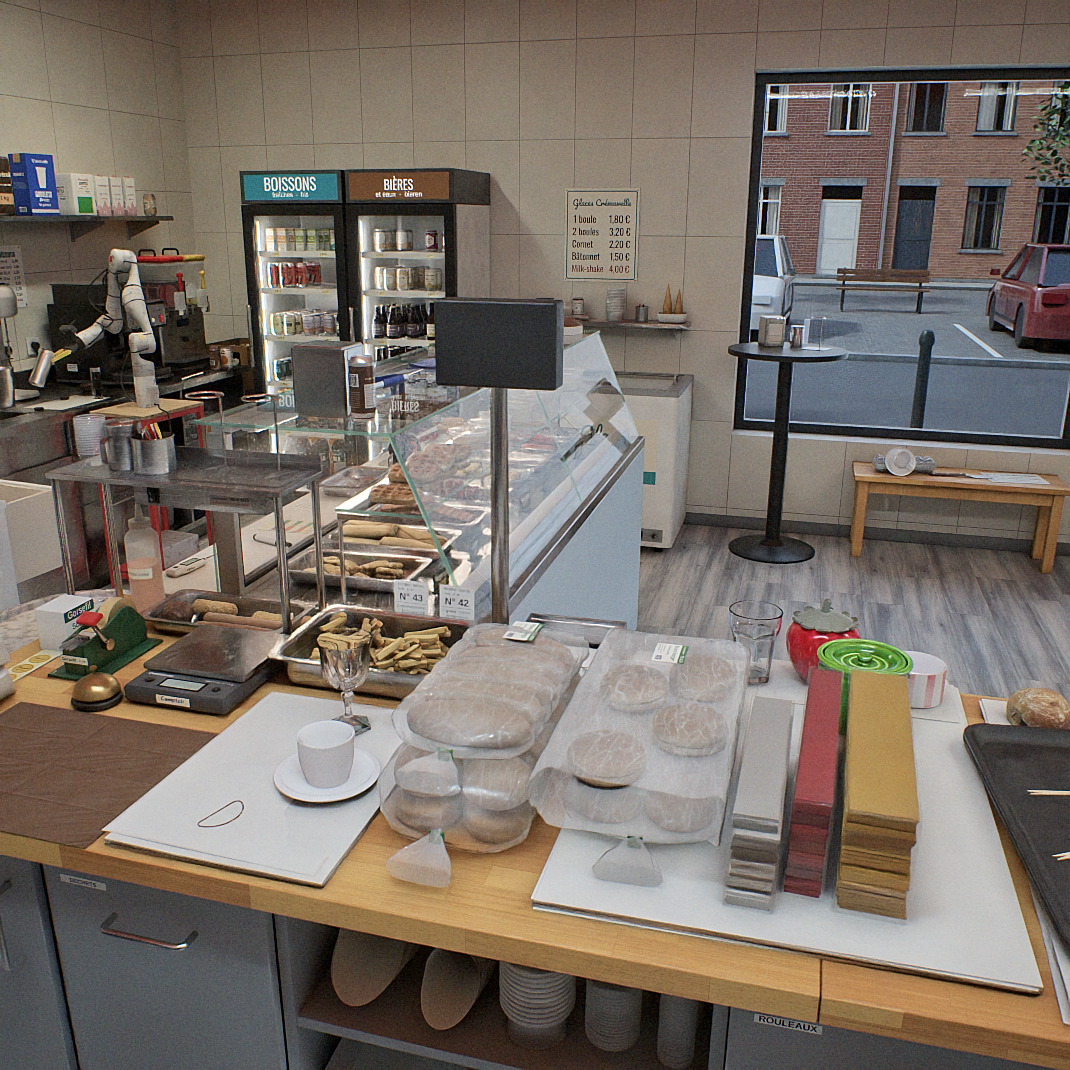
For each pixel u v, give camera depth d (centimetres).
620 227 544.6
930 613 452.9
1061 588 484.5
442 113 553.2
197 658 178.1
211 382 578.2
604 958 113.9
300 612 205.8
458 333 172.4
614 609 353.6
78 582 450.5
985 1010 105.3
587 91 529.2
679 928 116.9
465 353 173.1
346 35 554.8
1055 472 521.2
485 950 118.3
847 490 553.6
